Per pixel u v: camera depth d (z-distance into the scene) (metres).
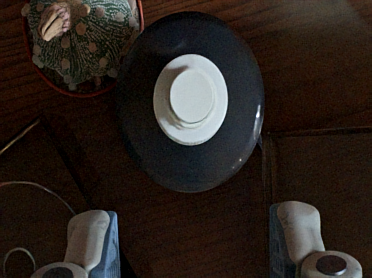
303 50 0.468
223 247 0.468
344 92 0.468
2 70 0.467
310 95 0.468
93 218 0.257
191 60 0.342
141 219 0.467
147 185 0.467
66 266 0.239
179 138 0.342
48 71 0.428
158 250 0.467
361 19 0.469
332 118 0.468
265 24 0.468
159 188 0.468
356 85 0.468
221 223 0.468
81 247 0.247
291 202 0.261
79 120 0.467
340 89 0.468
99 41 0.402
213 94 0.333
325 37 0.468
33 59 0.414
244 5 0.468
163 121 0.342
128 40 0.420
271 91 0.468
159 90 0.342
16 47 0.467
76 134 0.467
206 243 0.468
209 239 0.468
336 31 0.468
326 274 0.231
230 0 0.468
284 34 0.468
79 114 0.467
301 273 0.234
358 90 0.468
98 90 0.429
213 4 0.468
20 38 0.467
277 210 0.259
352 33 0.469
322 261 0.235
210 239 0.468
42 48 0.407
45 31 0.370
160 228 0.467
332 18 0.468
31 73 0.467
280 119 0.468
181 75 0.320
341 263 0.234
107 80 0.426
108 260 0.246
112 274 0.250
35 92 0.467
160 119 0.342
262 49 0.468
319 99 0.468
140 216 0.467
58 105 0.467
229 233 0.468
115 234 0.258
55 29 0.373
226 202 0.468
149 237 0.467
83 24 0.398
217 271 0.468
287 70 0.468
